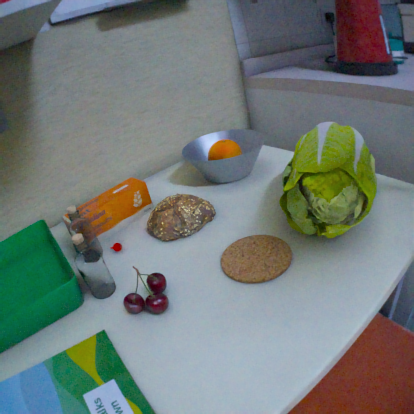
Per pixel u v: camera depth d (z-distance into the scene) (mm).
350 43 646
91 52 598
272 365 296
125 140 718
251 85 851
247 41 831
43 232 587
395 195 495
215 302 392
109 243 559
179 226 526
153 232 540
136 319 391
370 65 644
